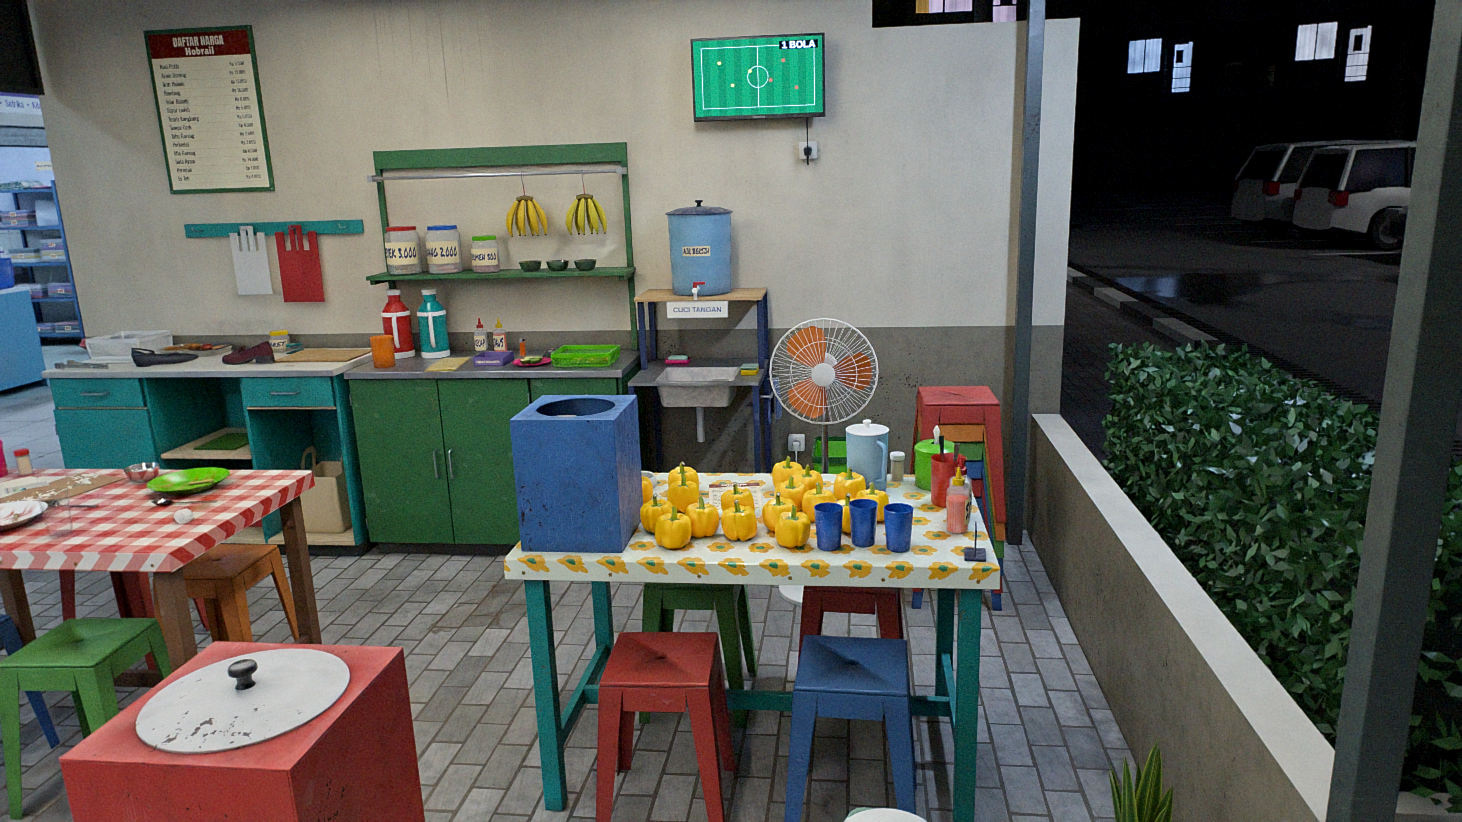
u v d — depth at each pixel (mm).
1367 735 1303
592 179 4292
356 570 4244
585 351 4264
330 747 1064
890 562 2301
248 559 3211
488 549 4353
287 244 4534
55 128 4527
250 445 4276
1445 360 1175
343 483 4440
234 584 3092
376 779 1167
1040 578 3937
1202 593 2515
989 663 3289
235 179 4472
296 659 1191
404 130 4337
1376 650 1273
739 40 3986
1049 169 4058
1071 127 4008
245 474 3156
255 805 1003
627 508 2464
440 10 4190
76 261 4681
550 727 2539
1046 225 4115
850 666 2406
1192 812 2271
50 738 2957
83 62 4433
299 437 4632
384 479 4266
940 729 2920
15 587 3343
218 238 4566
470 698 3177
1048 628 3522
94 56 4420
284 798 996
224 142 4435
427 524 4296
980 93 4017
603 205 4315
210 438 4598
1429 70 1146
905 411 4384
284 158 4433
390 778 1202
